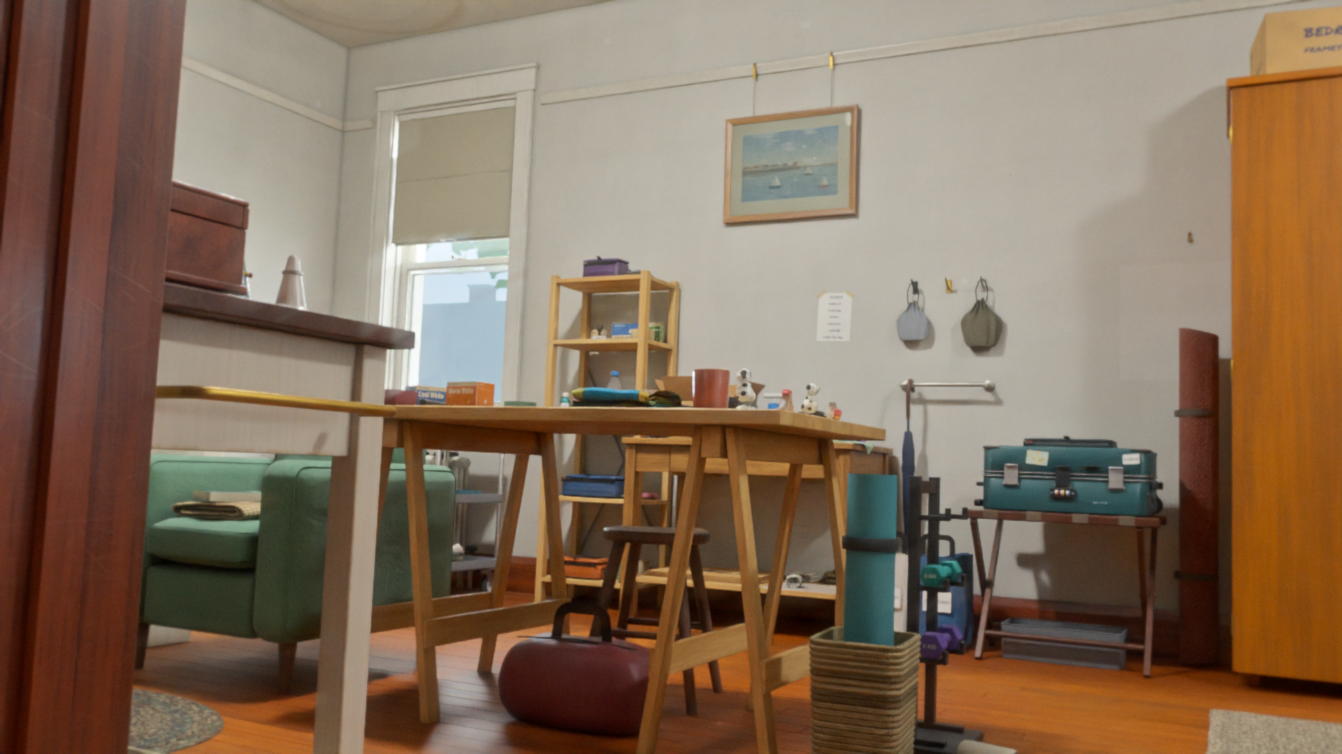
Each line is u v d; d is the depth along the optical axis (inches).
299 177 231.43
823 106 192.29
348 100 242.94
